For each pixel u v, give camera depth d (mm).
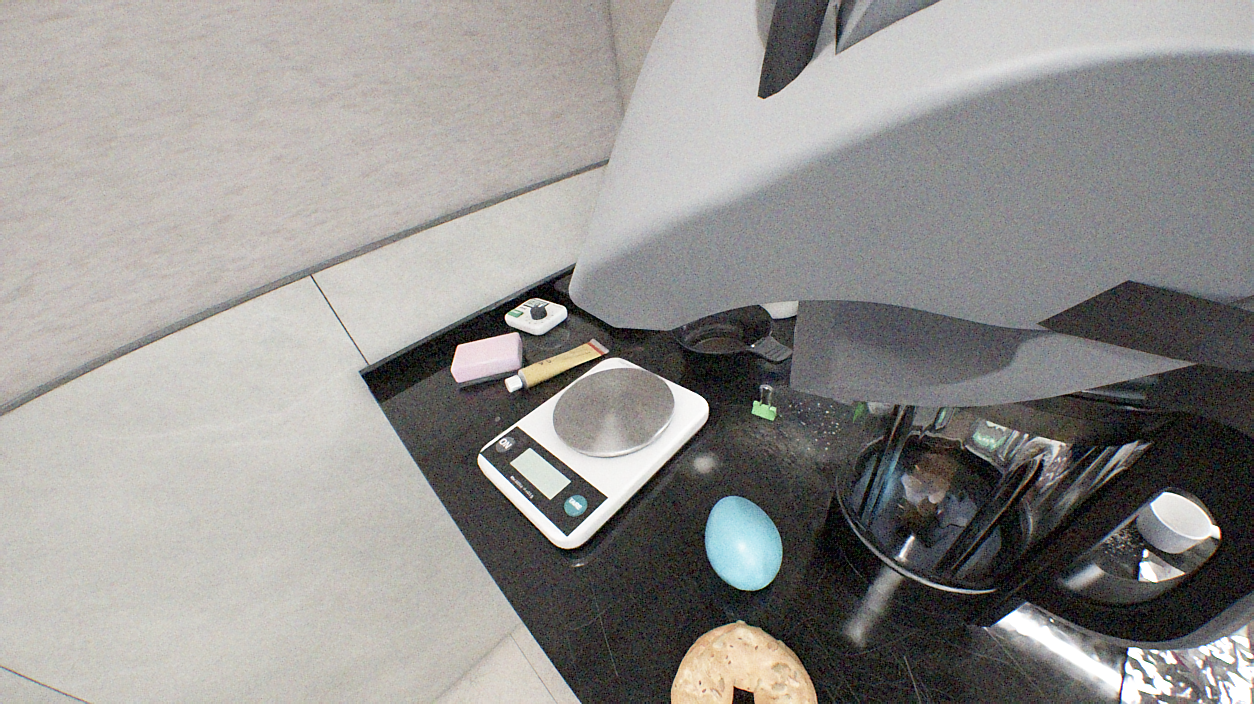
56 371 383
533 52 611
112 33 325
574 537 351
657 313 88
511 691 1026
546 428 458
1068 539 180
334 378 588
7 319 342
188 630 558
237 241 461
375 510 713
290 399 557
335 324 563
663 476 419
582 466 409
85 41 314
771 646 260
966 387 78
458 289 669
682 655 291
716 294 68
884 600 278
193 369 467
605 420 441
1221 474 119
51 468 397
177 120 385
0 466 363
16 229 327
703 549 353
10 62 283
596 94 712
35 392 369
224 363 488
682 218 52
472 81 571
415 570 824
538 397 544
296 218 494
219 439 512
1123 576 277
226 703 636
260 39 405
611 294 87
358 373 609
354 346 591
